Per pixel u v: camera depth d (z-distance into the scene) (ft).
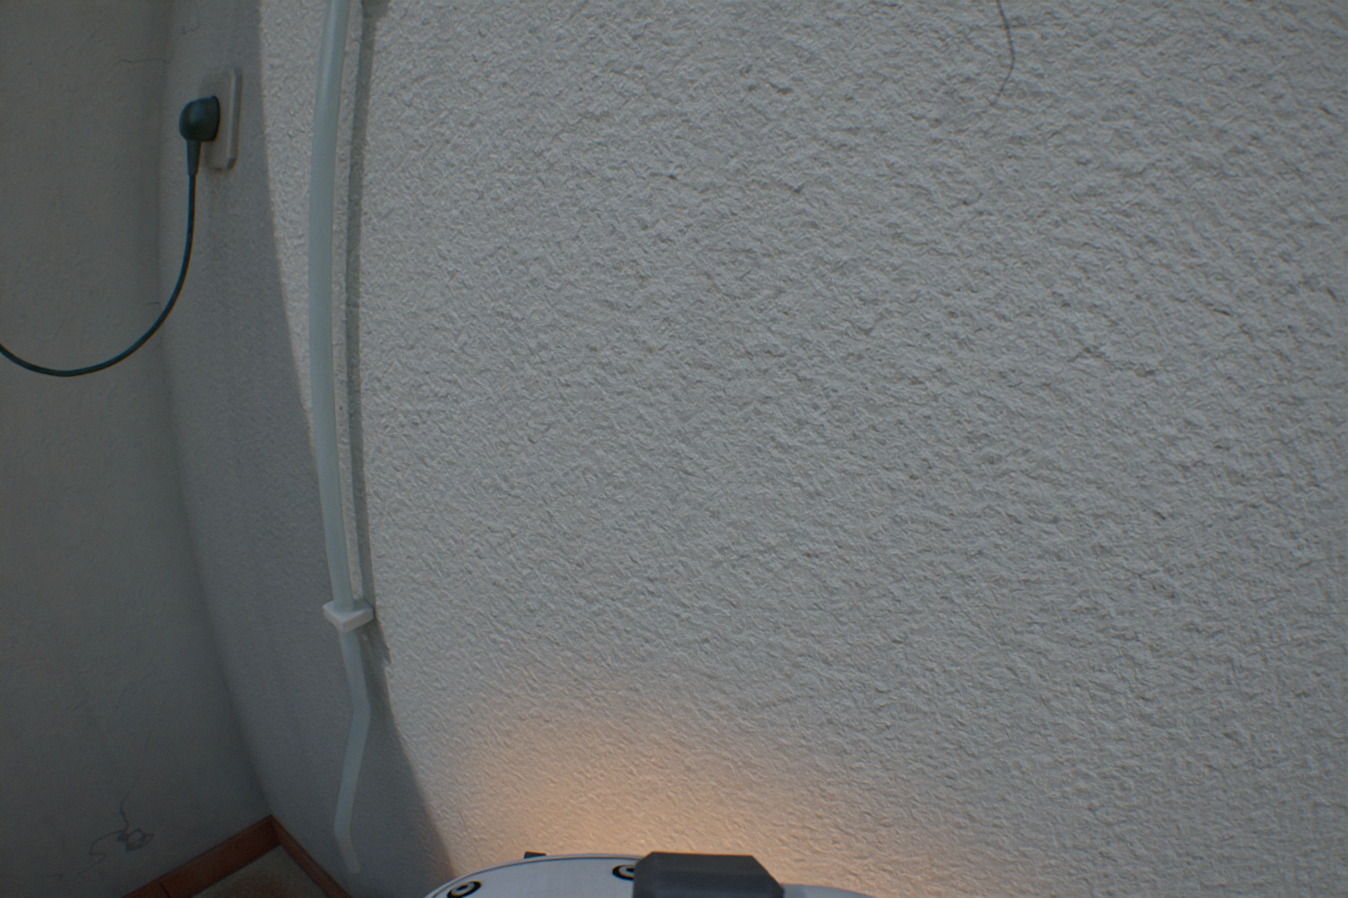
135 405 2.241
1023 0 0.679
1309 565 0.657
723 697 1.207
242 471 2.053
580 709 1.422
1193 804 0.796
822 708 1.104
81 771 2.244
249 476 2.028
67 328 1.916
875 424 0.939
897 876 1.113
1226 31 0.558
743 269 0.980
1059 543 0.842
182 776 2.736
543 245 1.153
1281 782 0.711
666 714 1.292
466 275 1.266
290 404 1.752
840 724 1.093
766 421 1.025
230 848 3.007
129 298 2.099
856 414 0.950
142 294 2.140
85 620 2.215
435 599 1.594
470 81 1.146
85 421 2.072
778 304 0.967
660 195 1.015
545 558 1.347
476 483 1.398
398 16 1.201
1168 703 0.798
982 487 0.882
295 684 2.301
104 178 1.856
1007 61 0.716
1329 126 0.521
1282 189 0.581
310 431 1.722
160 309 2.218
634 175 1.029
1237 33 0.551
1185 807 0.804
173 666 2.623
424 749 1.863
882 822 1.100
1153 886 0.850
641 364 1.113
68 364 1.957
